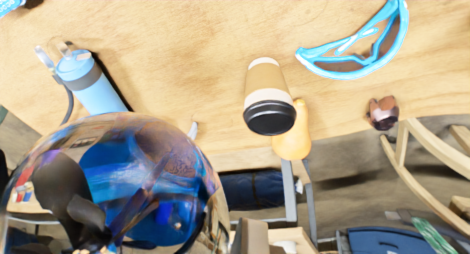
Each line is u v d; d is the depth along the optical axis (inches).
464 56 13.35
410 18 12.06
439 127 63.65
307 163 81.27
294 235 41.13
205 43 15.18
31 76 19.59
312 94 17.04
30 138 98.04
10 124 92.65
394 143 71.32
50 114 23.13
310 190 75.46
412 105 16.43
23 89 20.97
